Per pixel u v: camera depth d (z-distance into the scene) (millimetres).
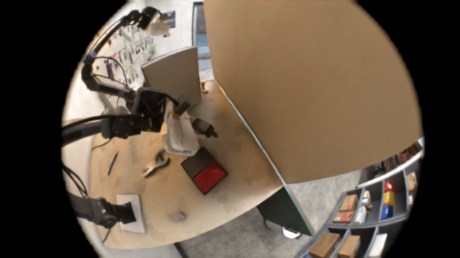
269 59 169
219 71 467
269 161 412
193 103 475
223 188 332
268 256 811
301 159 232
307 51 95
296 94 163
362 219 561
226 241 871
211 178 327
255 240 922
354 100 74
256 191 346
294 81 151
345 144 111
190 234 232
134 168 277
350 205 960
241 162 389
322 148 160
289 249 871
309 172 219
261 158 412
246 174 370
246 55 221
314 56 92
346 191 1325
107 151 249
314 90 126
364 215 590
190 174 328
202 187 307
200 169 344
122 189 218
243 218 1046
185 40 1906
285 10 64
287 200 472
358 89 62
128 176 253
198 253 718
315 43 76
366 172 1914
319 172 186
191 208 277
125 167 263
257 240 924
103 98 301
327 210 1207
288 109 203
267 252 843
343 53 54
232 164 379
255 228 1002
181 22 1301
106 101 345
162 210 246
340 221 869
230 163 379
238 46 223
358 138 86
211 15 203
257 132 412
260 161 405
